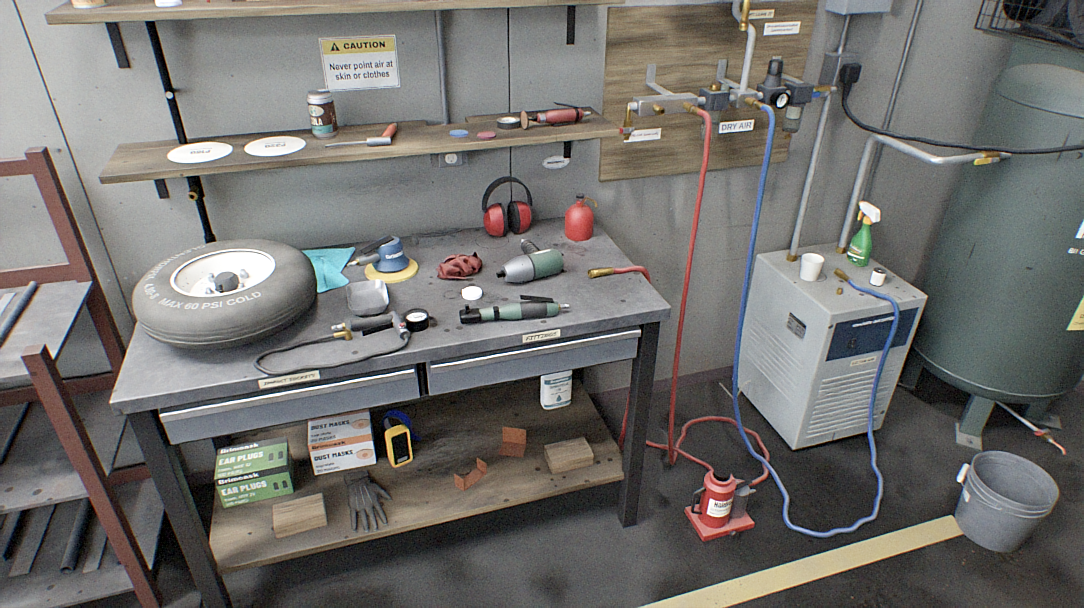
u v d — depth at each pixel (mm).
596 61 2057
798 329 2388
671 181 2358
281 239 2036
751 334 2683
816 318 2286
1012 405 2816
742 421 2711
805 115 2391
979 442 2608
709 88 2046
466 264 1884
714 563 2142
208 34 1710
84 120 1722
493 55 1953
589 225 2086
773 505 2346
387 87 1907
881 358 2390
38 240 1831
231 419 1583
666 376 2841
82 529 2048
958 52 2457
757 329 2637
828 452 2569
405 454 2167
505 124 1904
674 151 2278
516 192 2197
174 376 1509
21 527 2081
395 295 1815
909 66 2421
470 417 2377
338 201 2031
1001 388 2458
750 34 1989
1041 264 2212
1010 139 2171
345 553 2157
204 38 1712
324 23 1778
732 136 2318
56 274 1842
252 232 1998
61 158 1749
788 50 2217
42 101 1674
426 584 2065
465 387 1749
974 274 2375
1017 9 2168
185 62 1726
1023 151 2076
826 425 2506
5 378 1502
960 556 2176
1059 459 2553
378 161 2007
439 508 2031
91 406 1990
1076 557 2179
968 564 2151
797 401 2459
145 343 1615
